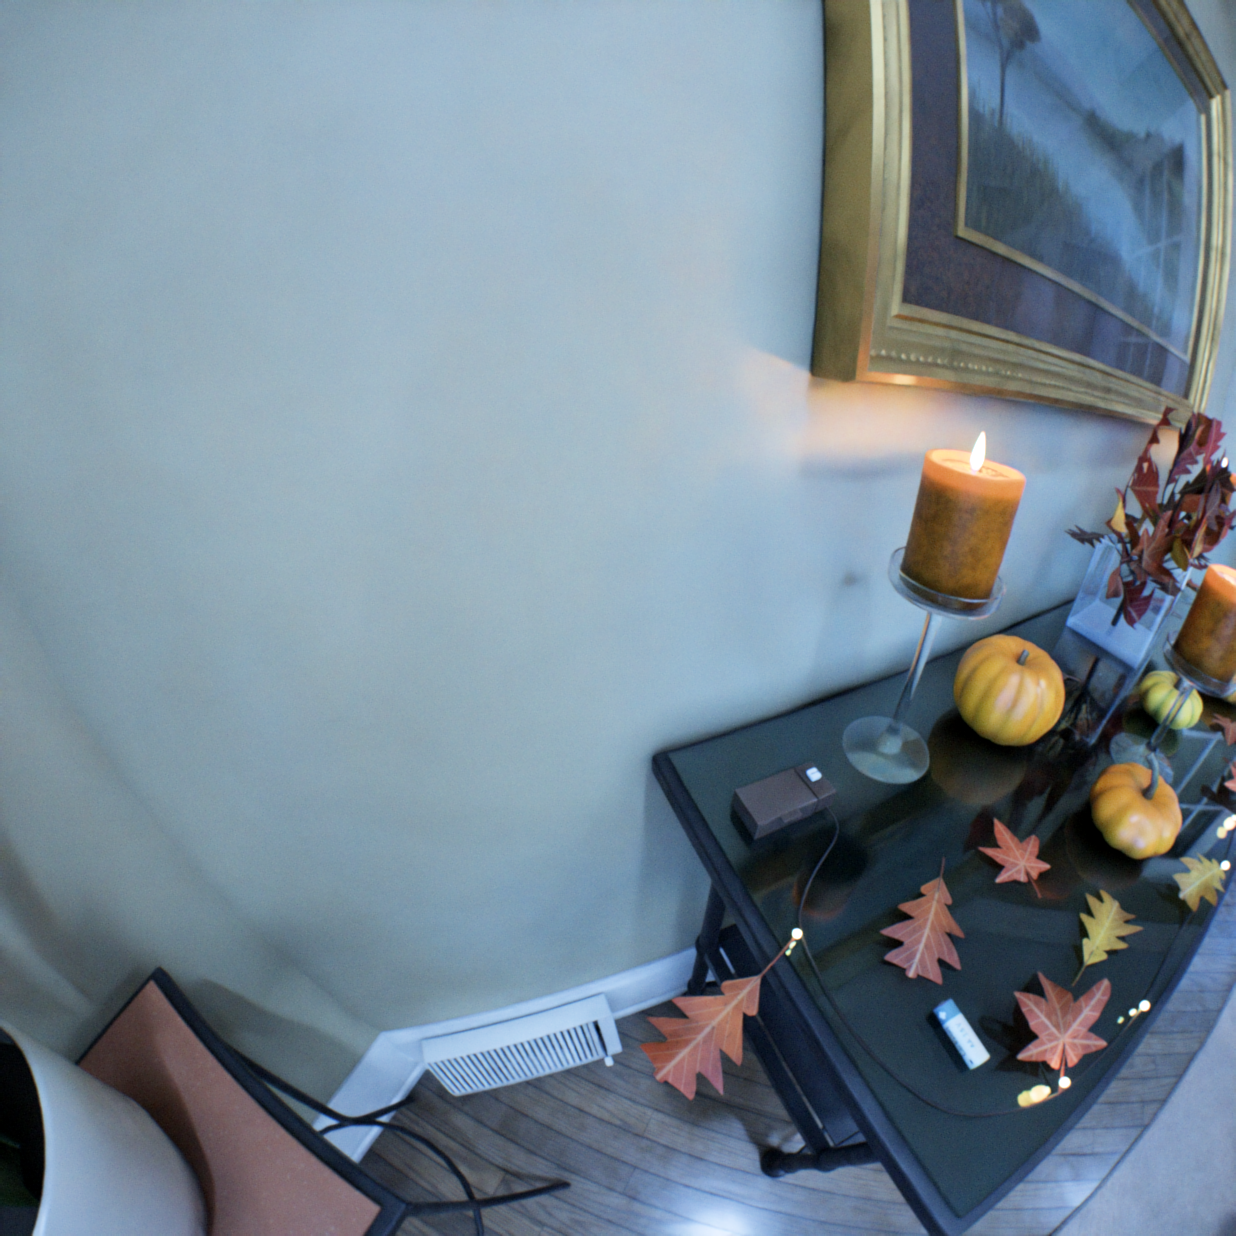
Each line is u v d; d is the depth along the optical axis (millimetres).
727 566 410
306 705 325
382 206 205
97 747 259
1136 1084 494
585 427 313
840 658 531
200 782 313
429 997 595
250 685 300
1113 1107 476
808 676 523
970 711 455
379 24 144
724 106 233
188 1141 144
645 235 264
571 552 352
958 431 440
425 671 352
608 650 406
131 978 259
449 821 433
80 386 169
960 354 346
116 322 165
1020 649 452
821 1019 262
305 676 315
